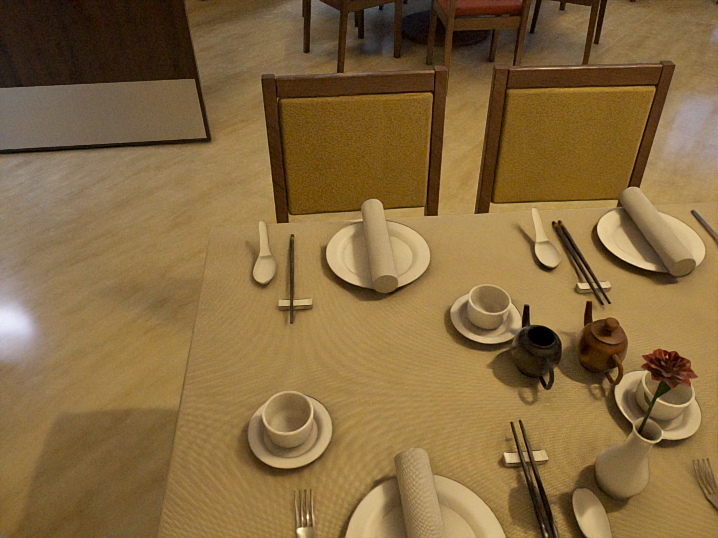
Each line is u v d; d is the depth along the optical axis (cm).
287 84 130.8
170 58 256.6
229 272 106.3
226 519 72.3
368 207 111.3
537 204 248.6
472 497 72.7
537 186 151.1
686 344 93.5
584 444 80.1
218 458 78.5
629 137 144.5
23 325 196.7
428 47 350.1
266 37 391.7
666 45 381.0
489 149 144.8
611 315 98.3
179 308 202.6
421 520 66.1
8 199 251.5
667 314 98.4
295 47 378.6
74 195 253.7
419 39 382.6
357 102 134.2
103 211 245.0
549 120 140.8
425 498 68.0
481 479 76.3
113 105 268.3
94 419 169.2
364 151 141.5
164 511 73.1
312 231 115.3
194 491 75.0
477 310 91.1
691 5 439.9
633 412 83.0
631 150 146.6
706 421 82.8
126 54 253.2
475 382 87.9
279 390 86.8
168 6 241.7
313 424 81.6
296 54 370.0
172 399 174.4
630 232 113.8
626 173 150.3
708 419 83.1
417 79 133.3
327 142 139.1
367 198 149.1
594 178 150.7
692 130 296.5
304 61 361.8
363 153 141.7
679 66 355.9
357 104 134.5
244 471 77.1
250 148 283.4
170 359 185.7
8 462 159.0
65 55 250.5
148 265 219.4
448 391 86.7
